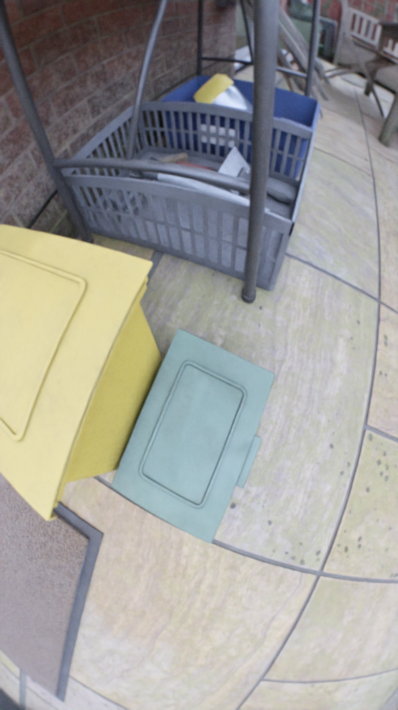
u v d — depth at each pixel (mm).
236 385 406
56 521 395
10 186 350
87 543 389
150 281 566
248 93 668
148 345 373
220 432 389
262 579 380
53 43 206
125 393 341
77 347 225
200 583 380
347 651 292
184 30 510
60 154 443
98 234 615
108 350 225
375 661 257
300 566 384
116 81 454
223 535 410
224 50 822
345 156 751
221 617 354
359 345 512
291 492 431
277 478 440
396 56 1064
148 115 591
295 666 295
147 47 208
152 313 542
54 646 283
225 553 399
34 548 371
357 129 864
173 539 409
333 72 1039
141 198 650
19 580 337
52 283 248
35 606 319
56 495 199
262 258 467
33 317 236
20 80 169
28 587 335
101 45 318
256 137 226
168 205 635
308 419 470
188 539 409
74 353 224
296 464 445
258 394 406
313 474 439
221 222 428
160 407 403
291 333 523
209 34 637
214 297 549
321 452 450
